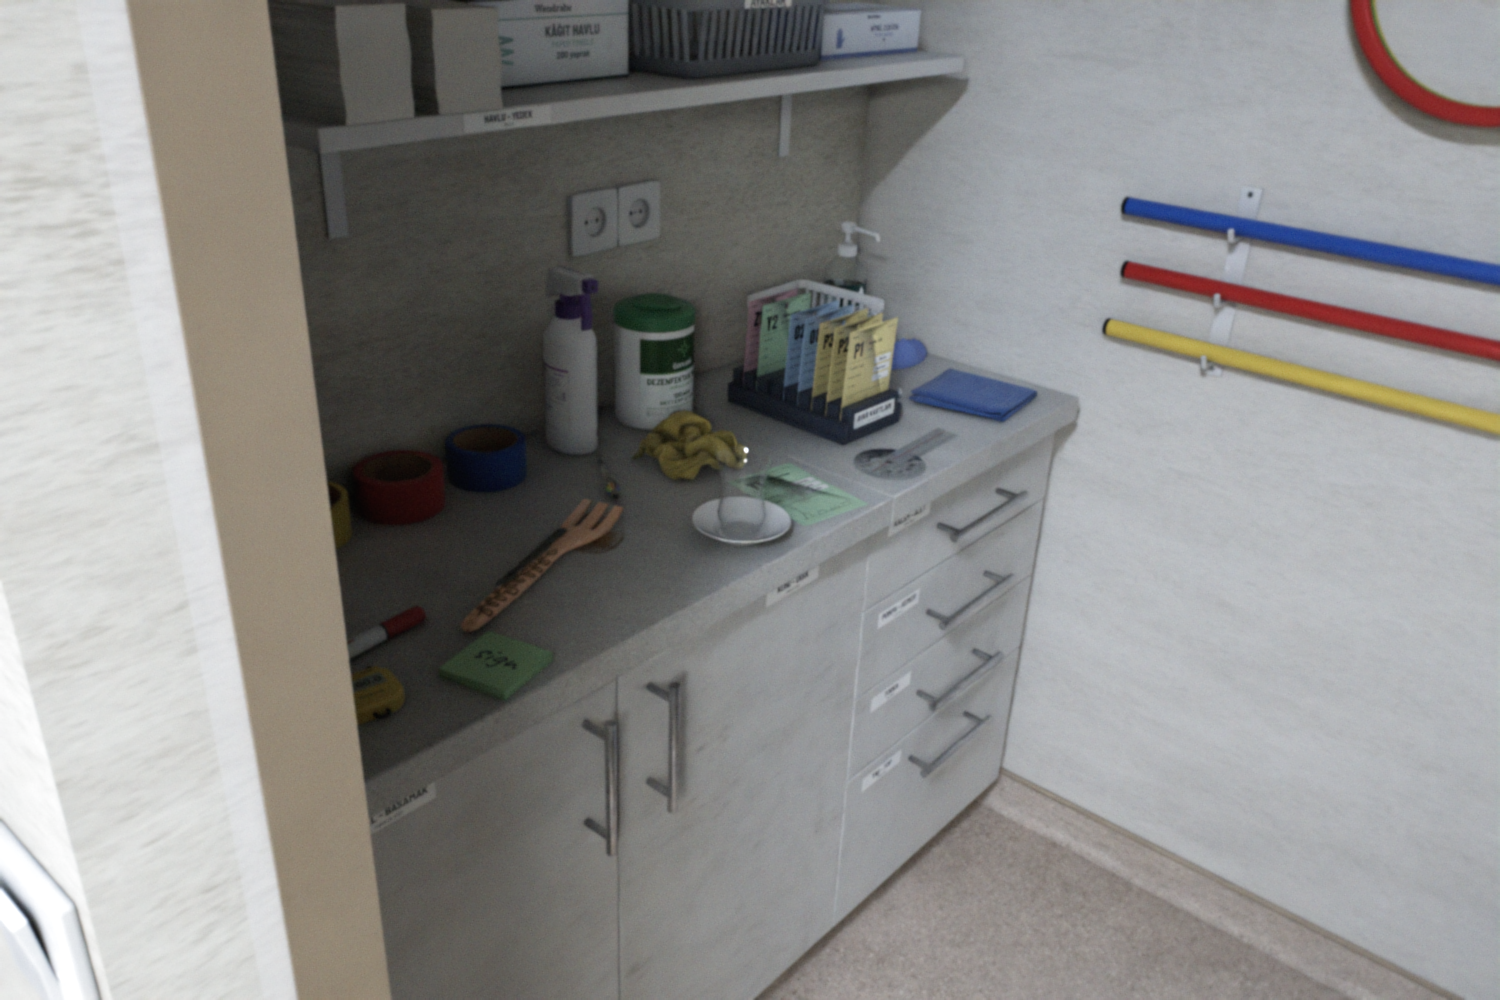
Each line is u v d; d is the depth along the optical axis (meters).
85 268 0.402
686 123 1.713
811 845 1.735
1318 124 1.582
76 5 0.375
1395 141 1.531
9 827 0.527
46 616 0.429
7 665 0.443
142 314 0.421
